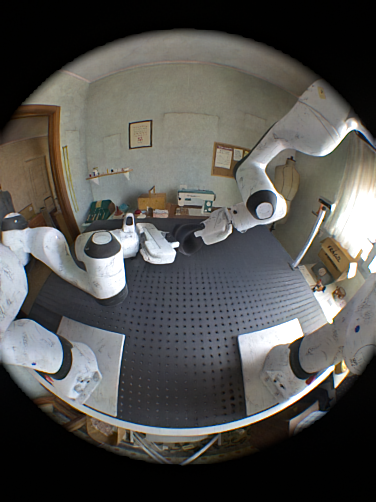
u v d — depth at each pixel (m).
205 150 1.124
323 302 0.494
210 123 0.926
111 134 0.935
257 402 0.142
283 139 0.161
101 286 0.244
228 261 0.611
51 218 1.877
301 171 0.977
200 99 0.743
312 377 0.091
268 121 0.804
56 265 0.245
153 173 1.280
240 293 0.471
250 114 0.795
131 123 0.879
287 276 0.531
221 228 0.371
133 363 0.259
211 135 1.014
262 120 0.814
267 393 0.157
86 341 0.268
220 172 1.263
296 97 0.421
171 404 0.170
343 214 0.511
